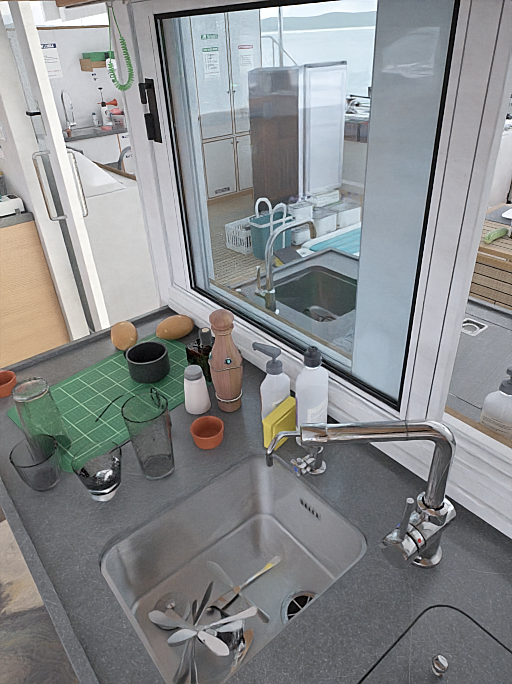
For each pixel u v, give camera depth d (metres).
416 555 0.680
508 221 2.516
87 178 2.656
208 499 0.938
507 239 2.319
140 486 0.913
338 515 0.853
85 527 0.842
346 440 0.619
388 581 0.735
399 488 0.881
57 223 2.408
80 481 0.930
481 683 0.617
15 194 2.533
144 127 1.201
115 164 4.759
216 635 0.782
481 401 1.072
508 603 0.699
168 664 0.819
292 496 0.956
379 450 0.962
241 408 1.089
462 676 0.624
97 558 0.790
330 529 0.886
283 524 1.030
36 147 2.215
